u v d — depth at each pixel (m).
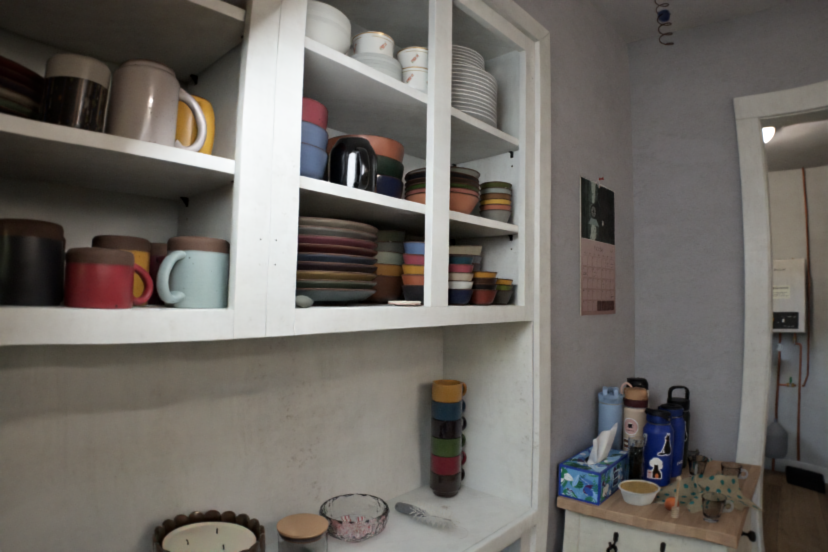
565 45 1.439
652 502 1.207
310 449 1.069
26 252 0.488
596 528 1.223
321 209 0.935
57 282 0.527
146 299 0.612
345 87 0.906
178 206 0.872
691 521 1.061
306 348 1.070
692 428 1.640
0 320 0.436
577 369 1.423
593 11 1.635
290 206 0.704
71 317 0.490
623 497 1.227
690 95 1.715
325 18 0.793
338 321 0.762
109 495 0.750
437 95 0.967
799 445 3.207
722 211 1.626
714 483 1.179
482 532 1.068
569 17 1.475
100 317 0.514
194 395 0.884
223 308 0.674
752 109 1.543
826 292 3.296
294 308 0.703
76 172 0.646
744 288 1.561
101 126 0.556
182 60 0.793
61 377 0.712
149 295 0.616
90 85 0.529
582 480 1.252
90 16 0.626
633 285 1.815
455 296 1.046
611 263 1.634
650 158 1.811
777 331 3.353
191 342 0.884
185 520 0.838
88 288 0.524
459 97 1.110
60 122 0.507
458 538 1.039
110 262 0.540
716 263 1.631
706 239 1.659
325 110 0.838
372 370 1.214
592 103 1.576
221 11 0.651
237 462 0.940
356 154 0.864
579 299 1.449
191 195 0.821
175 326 0.578
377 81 0.877
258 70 0.672
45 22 0.639
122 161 0.597
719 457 1.560
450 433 1.258
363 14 1.149
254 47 0.668
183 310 0.587
